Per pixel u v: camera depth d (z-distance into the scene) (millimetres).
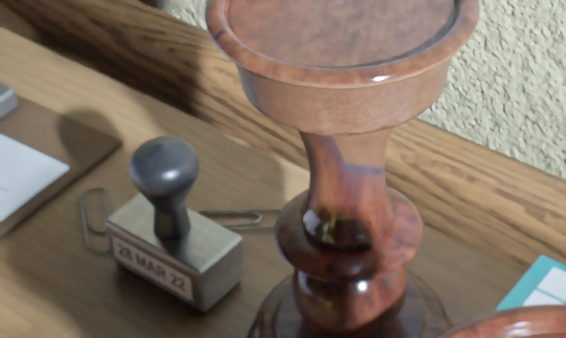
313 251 474
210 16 424
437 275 575
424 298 528
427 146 620
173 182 530
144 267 563
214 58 692
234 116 687
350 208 464
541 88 651
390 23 424
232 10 433
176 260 545
